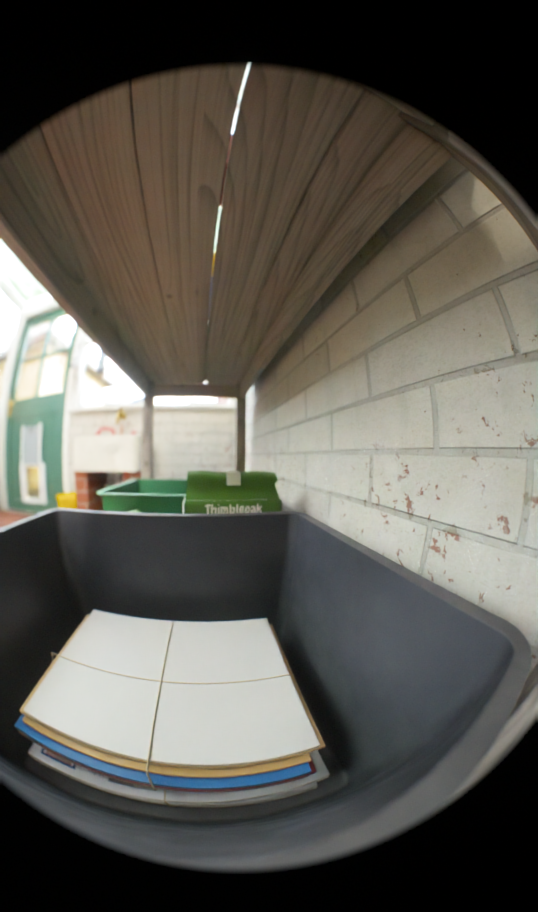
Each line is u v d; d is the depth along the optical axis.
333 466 0.384
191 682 0.189
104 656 0.196
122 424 1.474
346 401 0.337
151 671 0.195
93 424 1.445
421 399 0.184
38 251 0.117
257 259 0.283
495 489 0.095
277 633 0.390
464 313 0.098
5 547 0.172
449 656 0.070
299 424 0.535
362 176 0.079
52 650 0.197
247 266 0.303
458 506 0.137
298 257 0.268
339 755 0.105
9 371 1.207
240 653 0.249
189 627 0.301
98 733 0.080
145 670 0.194
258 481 0.462
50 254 0.144
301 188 0.128
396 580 0.154
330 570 0.268
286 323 0.402
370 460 0.283
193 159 0.085
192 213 0.178
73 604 0.310
